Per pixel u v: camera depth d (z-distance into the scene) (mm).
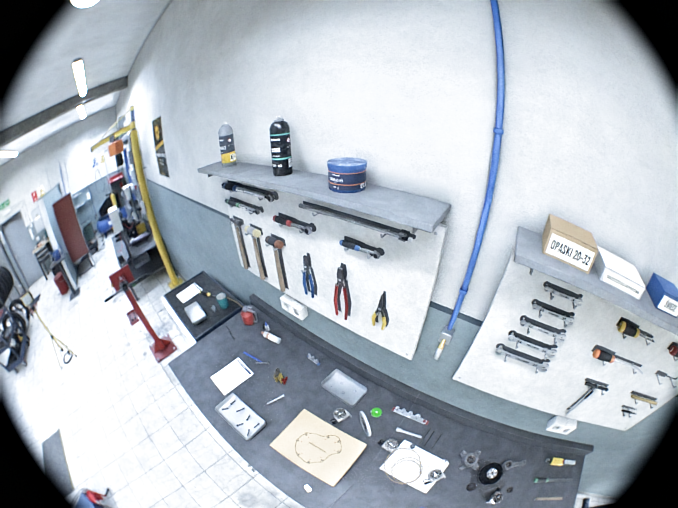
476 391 834
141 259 3293
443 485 654
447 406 956
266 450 843
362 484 714
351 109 661
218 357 1275
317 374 1225
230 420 944
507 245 564
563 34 208
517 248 423
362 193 650
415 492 650
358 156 725
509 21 282
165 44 1129
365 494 668
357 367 1193
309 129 782
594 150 308
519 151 448
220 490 1067
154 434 1331
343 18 509
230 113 990
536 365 560
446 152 565
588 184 354
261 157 989
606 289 289
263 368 1242
